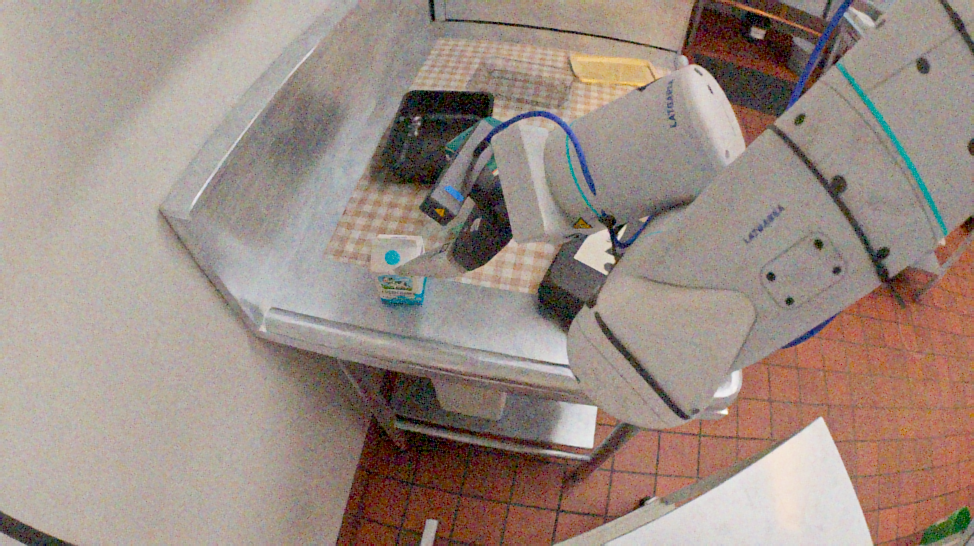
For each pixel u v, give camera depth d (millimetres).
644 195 330
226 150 466
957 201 113
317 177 752
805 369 1492
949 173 109
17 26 171
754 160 197
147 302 427
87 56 270
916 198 126
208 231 492
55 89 245
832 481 479
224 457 599
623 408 274
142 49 339
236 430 633
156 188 417
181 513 484
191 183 438
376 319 652
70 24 234
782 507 471
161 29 355
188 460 510
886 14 125
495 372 585
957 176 107
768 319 201
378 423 1398
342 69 751
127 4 294
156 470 441
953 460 1125
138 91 353
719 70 2680
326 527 1042
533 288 678
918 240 136
